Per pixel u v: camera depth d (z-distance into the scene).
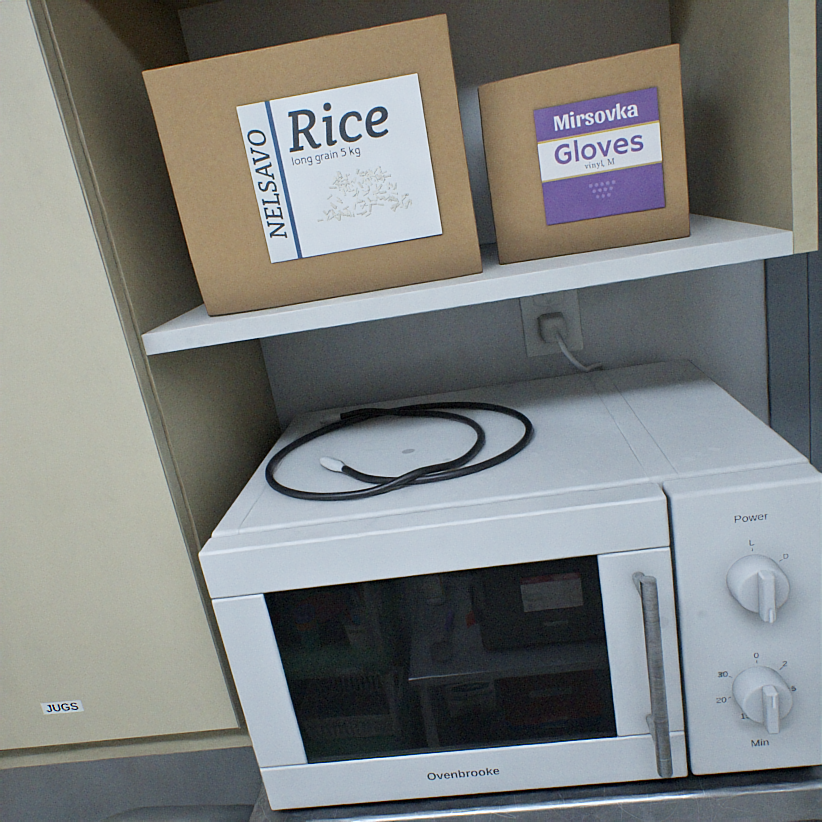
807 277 0.867
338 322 0.603
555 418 0.752
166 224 0.703
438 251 0.621
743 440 0.621
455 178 0.604
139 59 0.696
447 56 0.577
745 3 0.586
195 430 0.701
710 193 0.736
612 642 0.593
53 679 0.708
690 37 0.729
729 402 0.712
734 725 0.610
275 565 0.592
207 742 0.743
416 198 0.607
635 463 0.613
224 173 0.604
